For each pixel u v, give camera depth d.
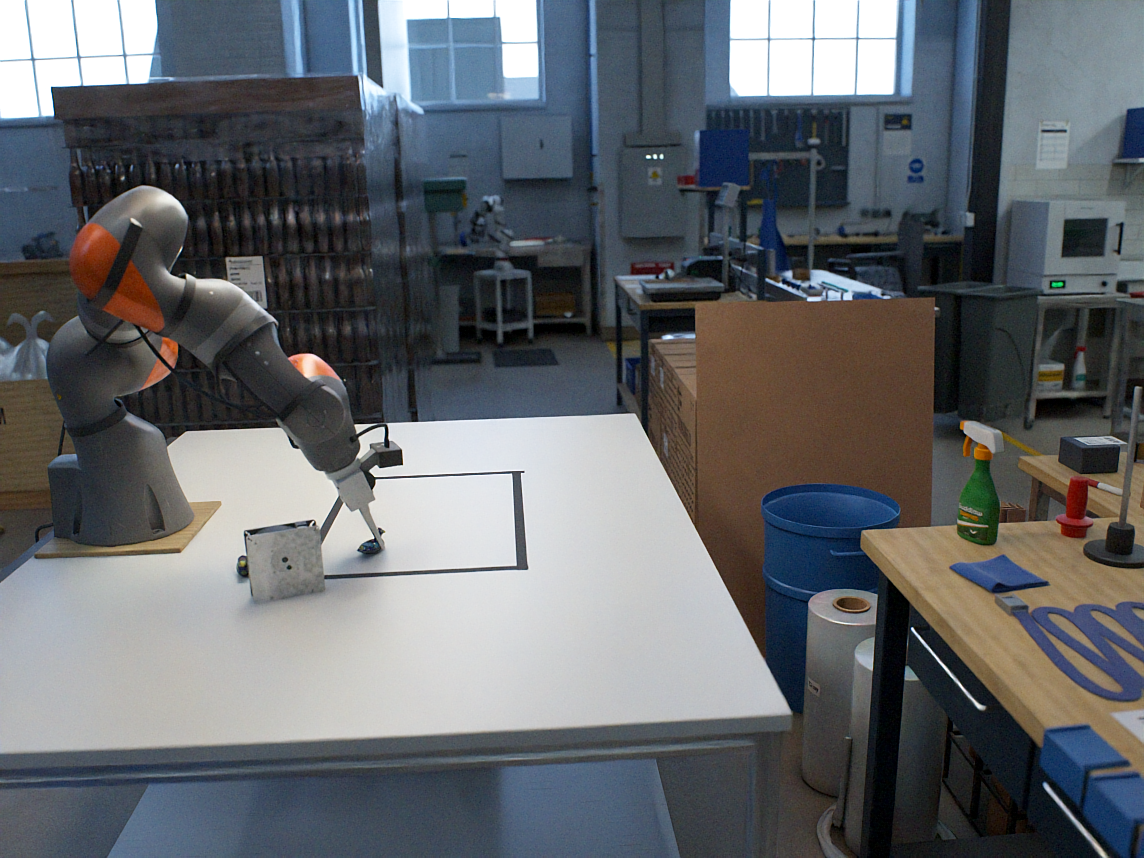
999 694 1.380
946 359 5.926
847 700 2.476
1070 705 1.294
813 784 2.589
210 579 1.760
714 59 9.909
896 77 10.362
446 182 8.273
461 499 2.165
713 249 6.134
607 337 9.552
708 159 5.597
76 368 1.831
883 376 3.213
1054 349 6.647
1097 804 1.118
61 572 1.804
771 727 1.285
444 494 2.202
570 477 2.302
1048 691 1.331
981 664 1.435
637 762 2.352
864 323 3.187
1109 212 5.921
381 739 1.252
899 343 3.202
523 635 1.520
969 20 9.651
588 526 1.981
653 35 8.803
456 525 2.005
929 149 10.252
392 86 8.428
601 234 9.300
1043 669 1.390
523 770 2.331
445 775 2.318
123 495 1.904
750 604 3.291
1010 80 6.181
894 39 10.277
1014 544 1.853
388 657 1.460
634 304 5.716
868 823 2.048
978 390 5.768
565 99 9.928
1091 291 6.050
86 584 1.747
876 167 10.270
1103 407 6.269
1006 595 1.635
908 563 1.780
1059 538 1.876
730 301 5.343
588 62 9.050
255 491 2.255
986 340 5.663
